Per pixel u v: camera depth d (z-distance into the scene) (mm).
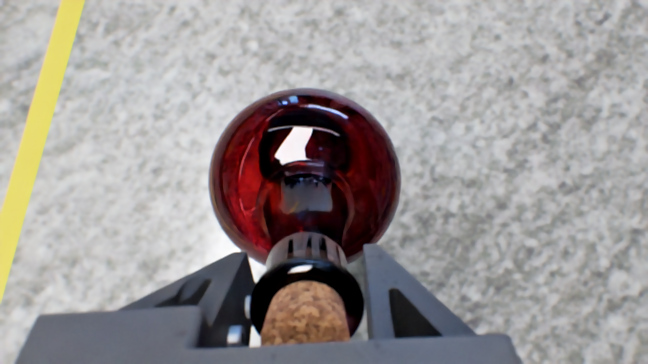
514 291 344
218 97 347
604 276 350
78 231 327
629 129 368
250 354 81
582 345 342
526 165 357
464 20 370
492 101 362
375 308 117
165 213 333
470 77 364
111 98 341
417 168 351
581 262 350
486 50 368
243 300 126
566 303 345
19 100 336
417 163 351
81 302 321
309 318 111
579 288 347
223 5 357
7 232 323
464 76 364
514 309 342
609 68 373
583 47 374
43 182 330
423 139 354
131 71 345
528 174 357
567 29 375
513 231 350
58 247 324
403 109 356
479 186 352
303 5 362
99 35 347
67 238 326
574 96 368
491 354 79
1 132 332
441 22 368
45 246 324
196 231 333
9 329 315
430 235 345
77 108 338
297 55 356
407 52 363
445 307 116
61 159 333
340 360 79
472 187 352
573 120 365
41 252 323
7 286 319
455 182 351
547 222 352
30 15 345
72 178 331
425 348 80
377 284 123
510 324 340
